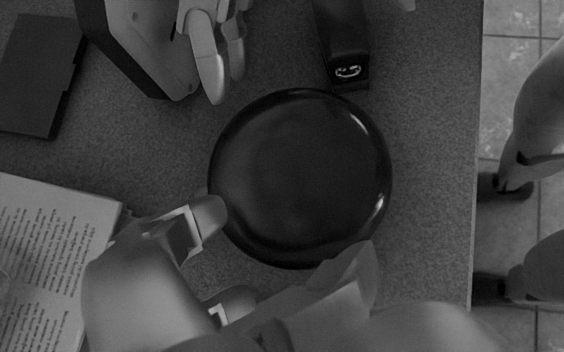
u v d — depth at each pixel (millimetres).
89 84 427
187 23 293
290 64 401
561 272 579
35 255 355
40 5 459
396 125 374
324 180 306
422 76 381
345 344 125
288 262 303
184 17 291
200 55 299
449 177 358
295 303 184
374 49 393
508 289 943
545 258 618
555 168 868
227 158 320
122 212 380
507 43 1300
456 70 378
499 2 1334
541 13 1306
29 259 355
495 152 1230
